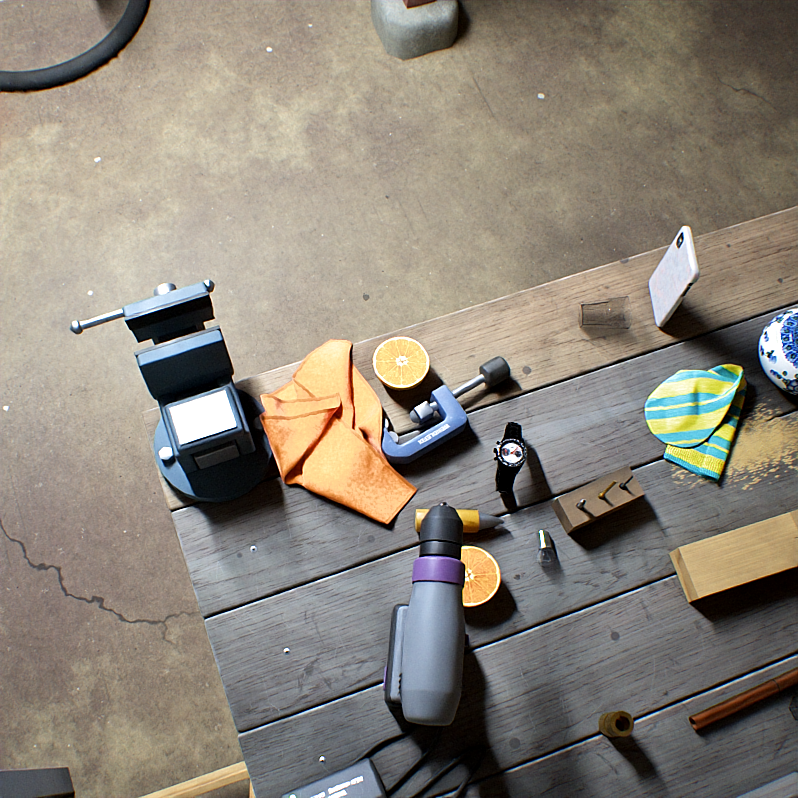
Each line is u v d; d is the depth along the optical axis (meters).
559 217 2.267
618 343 1.162
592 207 2.277
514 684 1.023
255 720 1.010
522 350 1.158
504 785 0.987
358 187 2.295
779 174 2.316
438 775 0.986
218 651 1.035
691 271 1.039
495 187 2.296
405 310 2.180
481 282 2.205
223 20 2.480
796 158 2.333
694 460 1.106
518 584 1.060
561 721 1.009
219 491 1.076
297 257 2.228
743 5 2.510
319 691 1.020
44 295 2.195
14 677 1.898
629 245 2.241
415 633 0.821
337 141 2.342
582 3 2.504
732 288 1.189
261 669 1.028
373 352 1.157
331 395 1.130
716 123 2.368
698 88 2.407
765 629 1.042
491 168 2.315
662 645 1.036
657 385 1.143
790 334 1.088
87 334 2.160
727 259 1.204
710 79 2.417
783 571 1.064
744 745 0.999
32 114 2.375
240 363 2.134
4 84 2.370
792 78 2.423
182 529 1.082
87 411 2.095
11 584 1.963
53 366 2.133
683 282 1.065
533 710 1.013
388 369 1.115
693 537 1.078
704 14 2.496
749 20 2.491
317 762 0.995
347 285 2.202
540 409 1.132
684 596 1.055
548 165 2.319
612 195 2.290
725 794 0.982
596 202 2.282
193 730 1.864
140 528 2.004
